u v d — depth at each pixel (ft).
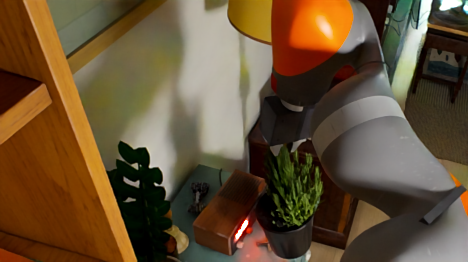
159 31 3.460
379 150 1.855
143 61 3.352
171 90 3.876
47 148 1.430
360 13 2.277
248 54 5.524
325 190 6.693
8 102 1.152
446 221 1.758
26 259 1.615
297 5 2.038
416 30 13.399
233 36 4.917
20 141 1.437
